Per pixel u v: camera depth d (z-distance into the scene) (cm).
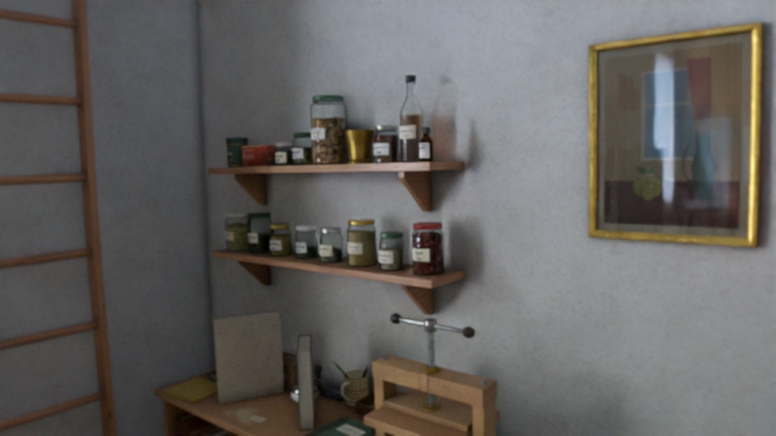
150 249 224.7
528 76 146.0
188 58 234.1
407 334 178.9
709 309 123.6
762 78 113.4
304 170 177.4
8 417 186.2
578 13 136.3
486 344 161.0
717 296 122.4
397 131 174.4
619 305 136.3
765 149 114.3
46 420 195.8
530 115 146.6
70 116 198.9
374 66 177.9
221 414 179.4
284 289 214.9
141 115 219.5
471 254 161.6
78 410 204.5
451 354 168.9
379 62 176.5
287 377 198.3
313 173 199.4
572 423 146.4
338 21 185.9
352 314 193.4
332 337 200.6
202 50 235.5
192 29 234.9
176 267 233.9
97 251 195.0
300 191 204.5
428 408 145.0
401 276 156.7
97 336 198.7
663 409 131.6
